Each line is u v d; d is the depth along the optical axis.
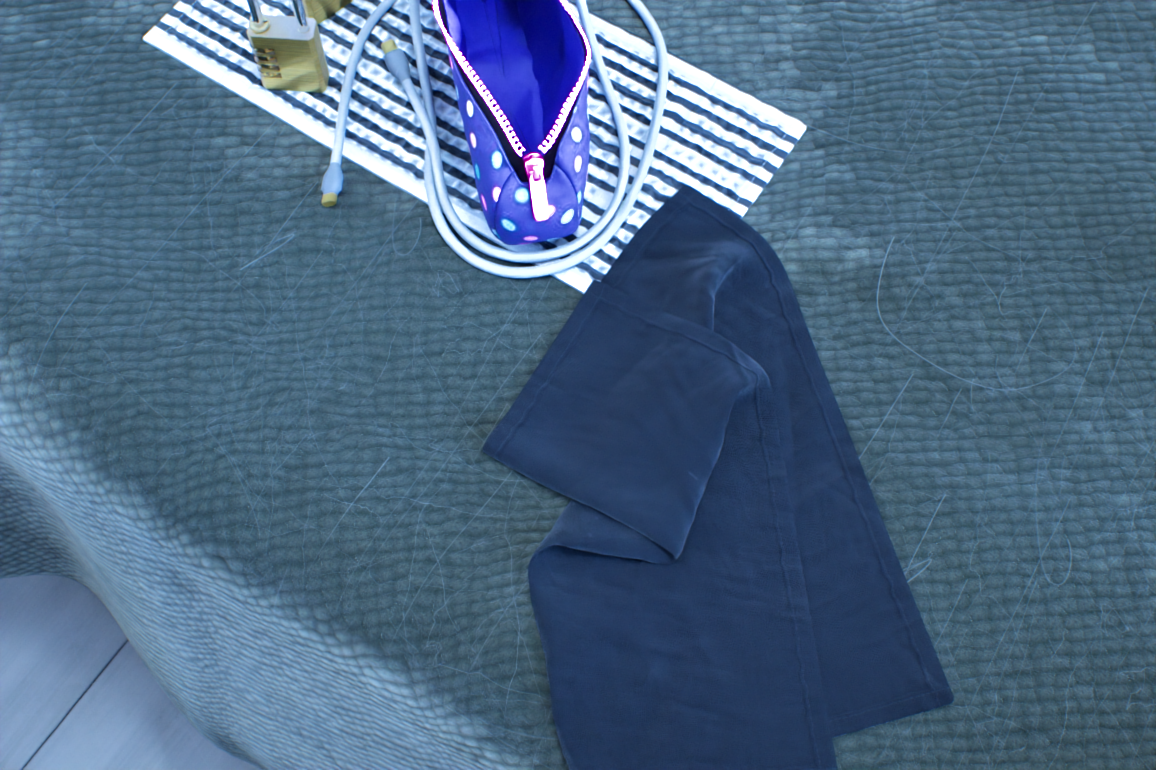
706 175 0.920
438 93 0.948
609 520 0.816
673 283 0.881
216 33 0.968
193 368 0.863
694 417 0.836
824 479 0.834
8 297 0.880
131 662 1.406
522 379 0.863
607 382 0.859
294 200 0.916
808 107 0.944
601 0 0.982
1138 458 0.839
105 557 0.979
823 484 0.833
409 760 0.906
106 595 1.122
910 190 0.918
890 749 0.769
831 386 0.861
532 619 0.796
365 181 0.922
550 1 0.921
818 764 0.761
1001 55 0.961
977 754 0.768
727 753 0.762
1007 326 0.876
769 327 0.876
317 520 0.824
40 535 1.184
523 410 0.852
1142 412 0.852
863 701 0.779
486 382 0.862
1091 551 0.817
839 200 0.914
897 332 0.875
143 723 1.381
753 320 0.878
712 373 0.848
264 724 1.030
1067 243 0.901
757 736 0.766
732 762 0.760
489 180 0.845
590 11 0.975
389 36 0.967
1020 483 0.834
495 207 0.856
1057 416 0.851
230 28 0.970
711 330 0.860
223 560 0.845
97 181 0.923
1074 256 0.897
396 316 0.881
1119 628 0.798
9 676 1.400
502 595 0.802
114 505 0.874
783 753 0.762
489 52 0.947
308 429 0.847
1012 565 0.814
